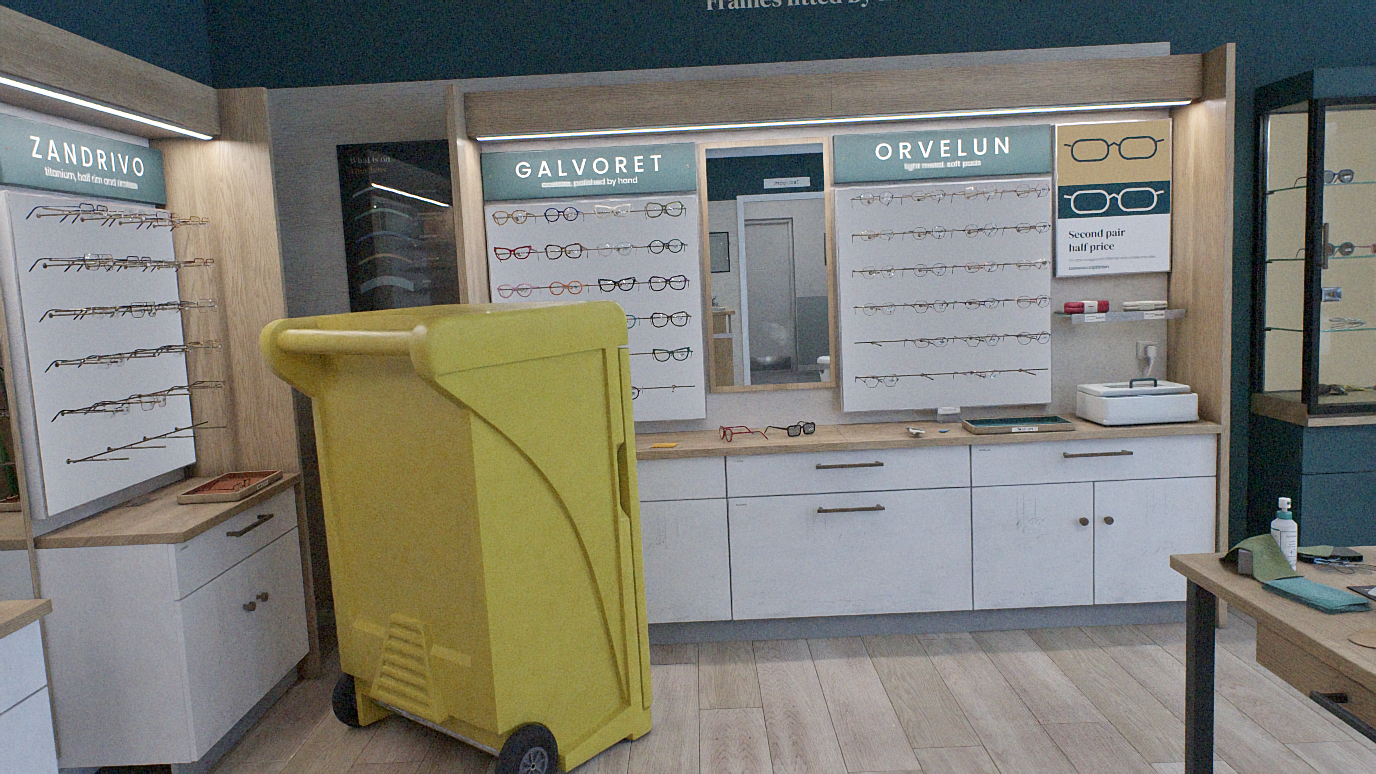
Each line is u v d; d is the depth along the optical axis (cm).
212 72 377.9
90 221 287.0
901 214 374.4
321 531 398.0
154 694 267.1
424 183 381.3
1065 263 376.8
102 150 295.4
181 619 264.9
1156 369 385.0
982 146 371.7
